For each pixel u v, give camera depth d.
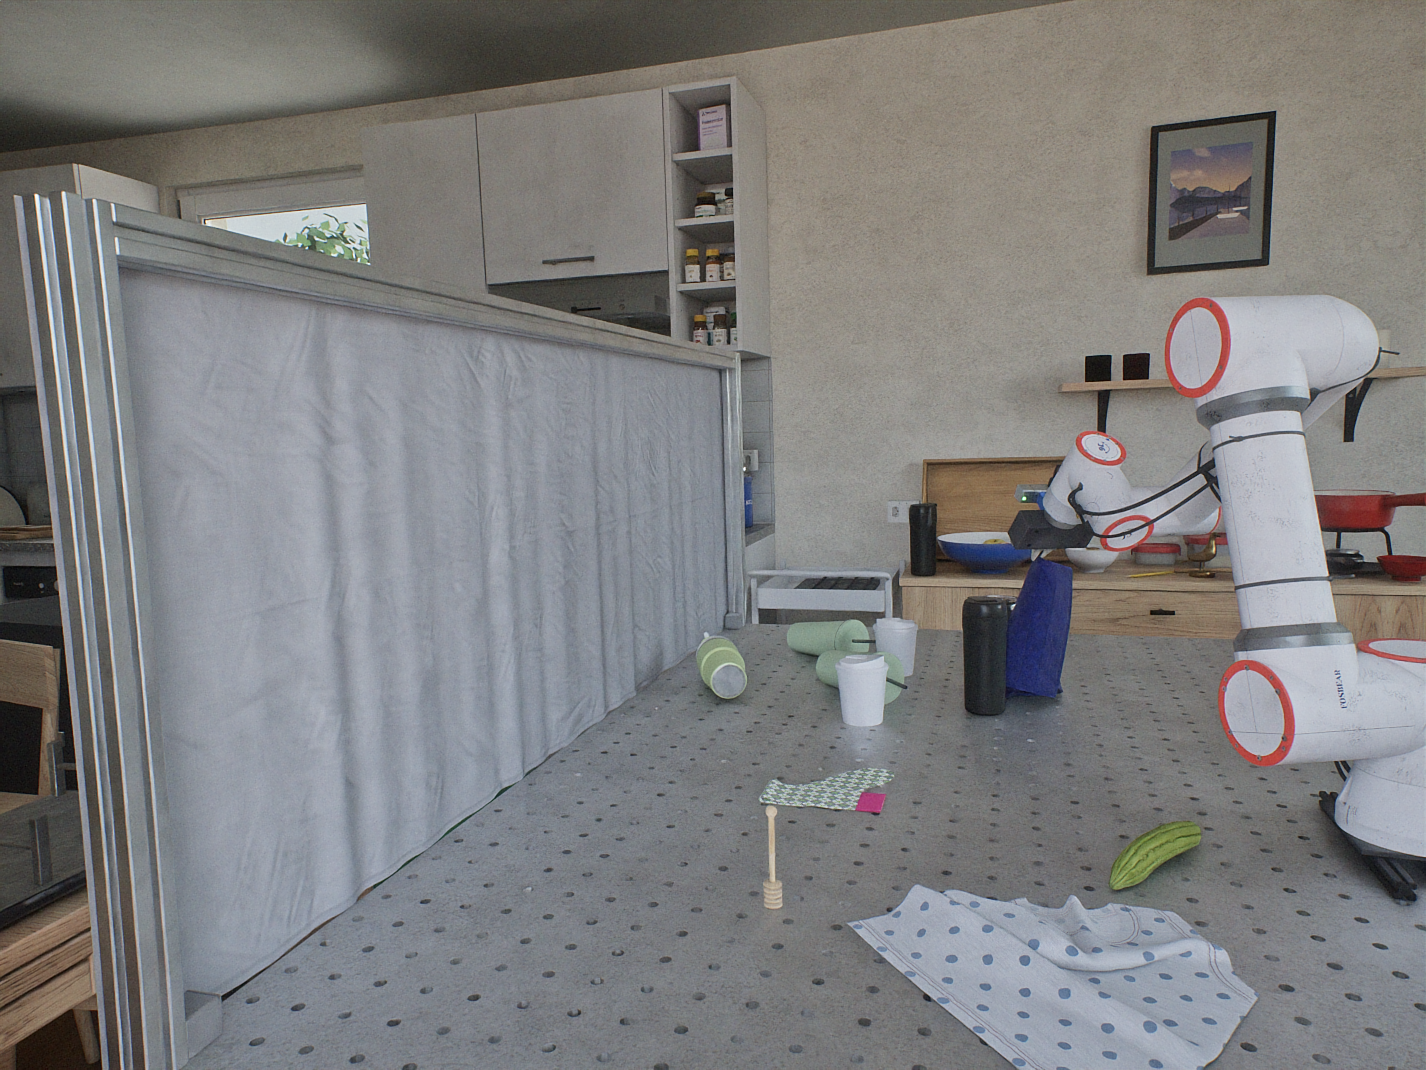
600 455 1.777
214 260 0.861
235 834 0.947
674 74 3.194
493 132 3.014
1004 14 2.892
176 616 0.883
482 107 3.401
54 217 0.734
